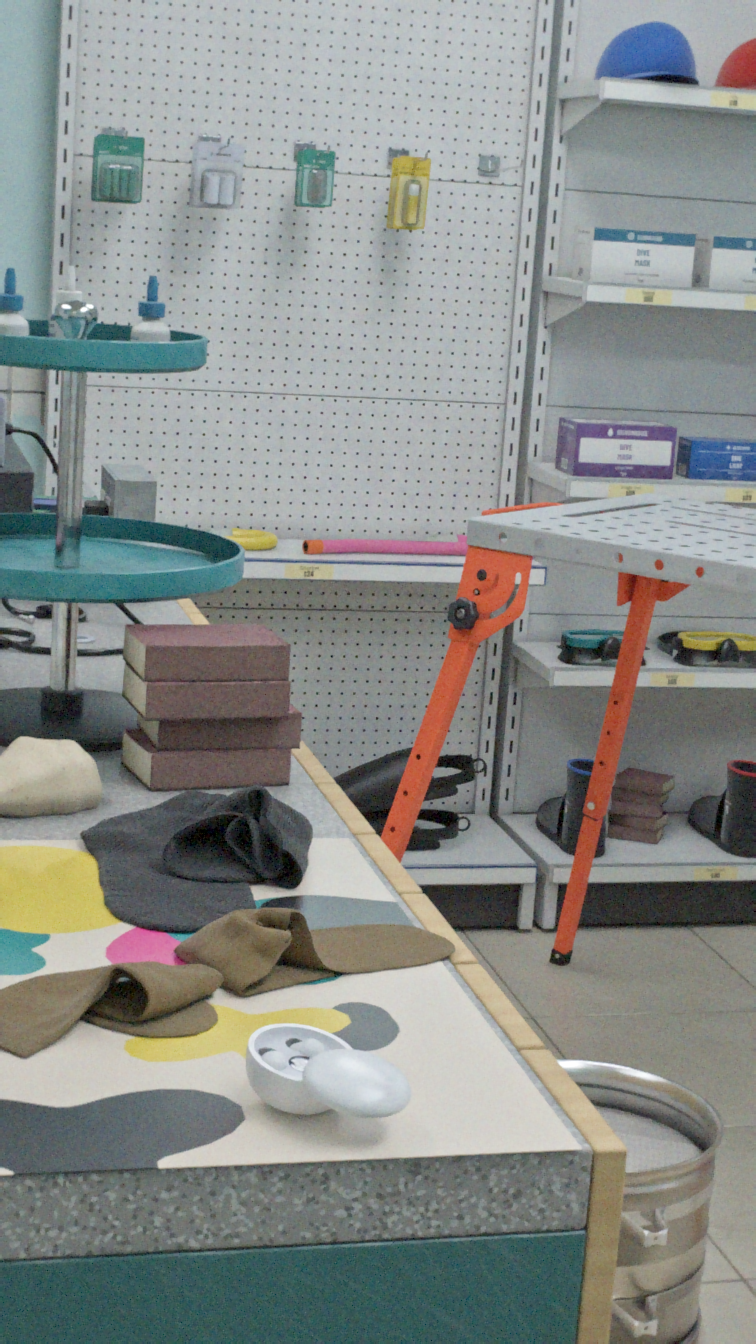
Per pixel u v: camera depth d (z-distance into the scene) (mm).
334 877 1292
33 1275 896
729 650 4166
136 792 1445
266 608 4184
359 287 4078
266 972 1099
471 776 4108
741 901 4215
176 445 4064
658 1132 2389
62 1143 912
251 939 1109
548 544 3099
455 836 4130
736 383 4302
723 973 3961
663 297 3958
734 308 3996
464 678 3219
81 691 1605
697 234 4079
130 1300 909
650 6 4087
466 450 4201
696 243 4083
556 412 4227
